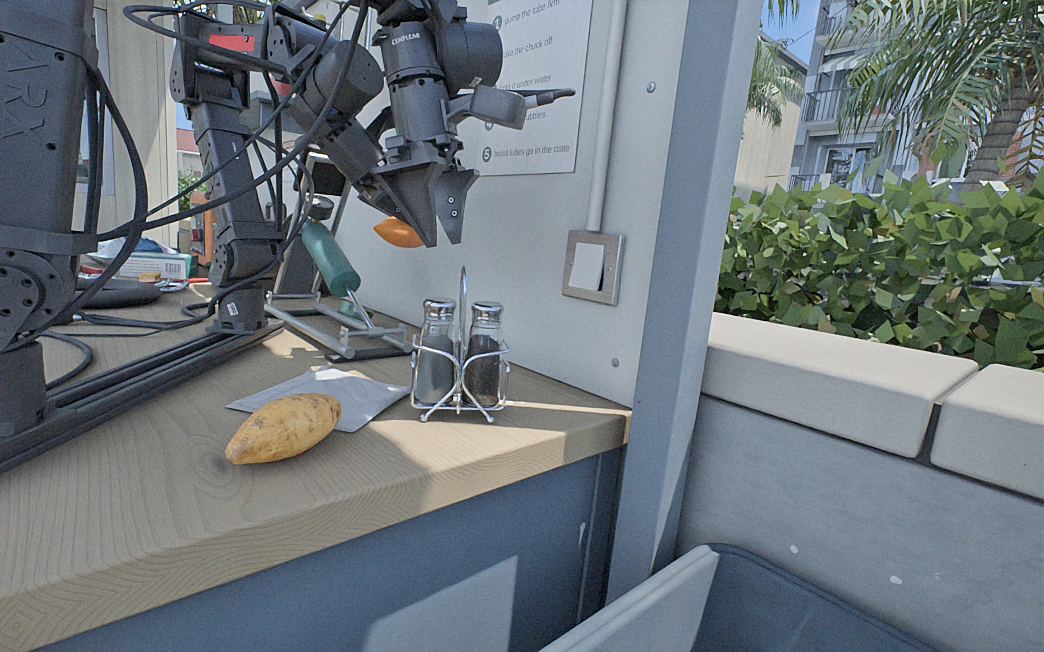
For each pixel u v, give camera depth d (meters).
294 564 0.380
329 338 0.743
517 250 0.749
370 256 1.112
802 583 0.471
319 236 0.853
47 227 0.355
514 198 0.748
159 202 2.488
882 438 0.439
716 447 0.561
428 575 0.470
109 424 0.451
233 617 0.358
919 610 0.431
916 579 0.432
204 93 0.714
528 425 0.532
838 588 0.477
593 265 0.624
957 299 0.902
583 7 0.631
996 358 0.794
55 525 0.309
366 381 0.612
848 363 0.504
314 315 1.000
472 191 0.824
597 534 0.636
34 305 0.349
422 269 0.952
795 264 1.072
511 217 0.755
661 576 0.462
